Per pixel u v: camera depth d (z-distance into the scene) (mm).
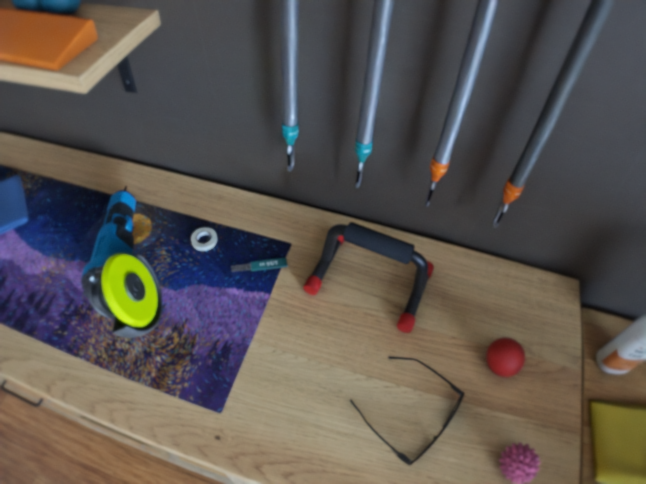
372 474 607
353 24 586
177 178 924
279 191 909
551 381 696
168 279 779
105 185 906
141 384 667
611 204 677
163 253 811
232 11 619
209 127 822
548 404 672
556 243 786
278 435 635
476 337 740
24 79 562
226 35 655
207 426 636
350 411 660
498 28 527
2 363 667
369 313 759
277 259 809
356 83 660
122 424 628
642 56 486
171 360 692
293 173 856
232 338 720
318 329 738
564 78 491
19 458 1347
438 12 537
